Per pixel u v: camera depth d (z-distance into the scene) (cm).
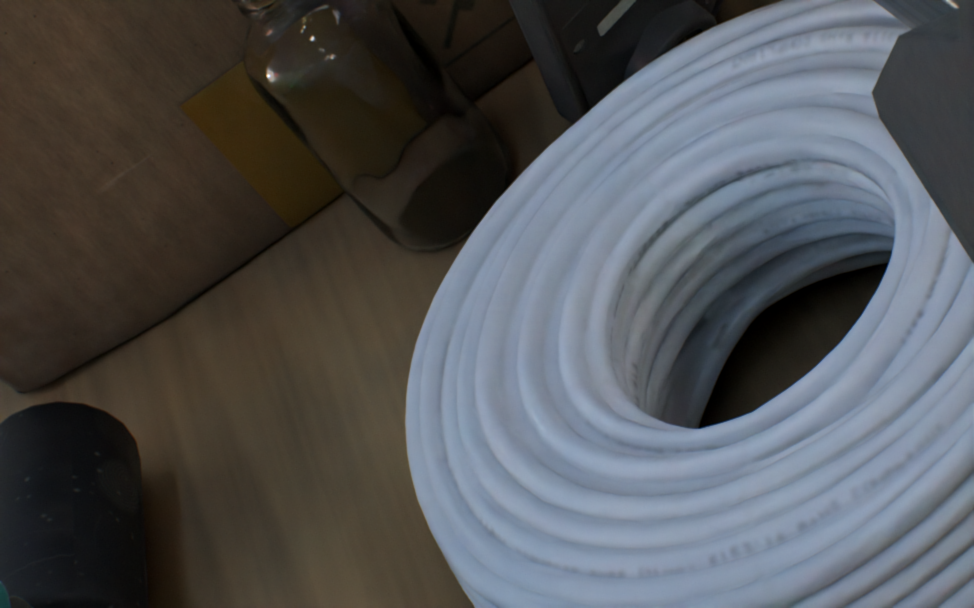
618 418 55.7
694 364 61.6
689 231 59.7
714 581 51.3
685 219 59.6
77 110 71.7
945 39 6.4
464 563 55.7
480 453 56.7
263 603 66.4
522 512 55.0
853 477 50.7
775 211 60.2
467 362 58.8
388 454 67.5
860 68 58.6
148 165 73.2
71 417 69.3
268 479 69.3
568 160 61.5
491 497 56.0
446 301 60.7
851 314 62.1
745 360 63.0
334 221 74.9
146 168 73.2
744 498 51.9
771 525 51.1
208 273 75.5
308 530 67.2
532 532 54.6
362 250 73.4
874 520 49.9
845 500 50.6
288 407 70.8
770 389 62.0
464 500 56.6
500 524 55.2
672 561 52.0
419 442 58.7
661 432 54.8
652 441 54.8
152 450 72.6
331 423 69.4
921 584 50.5
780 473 51.7
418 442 58.7
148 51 71.4
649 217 59.2
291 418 70.4
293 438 69.8
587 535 53.5
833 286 63.0
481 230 61.7
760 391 62.1
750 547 51.2
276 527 67.9
